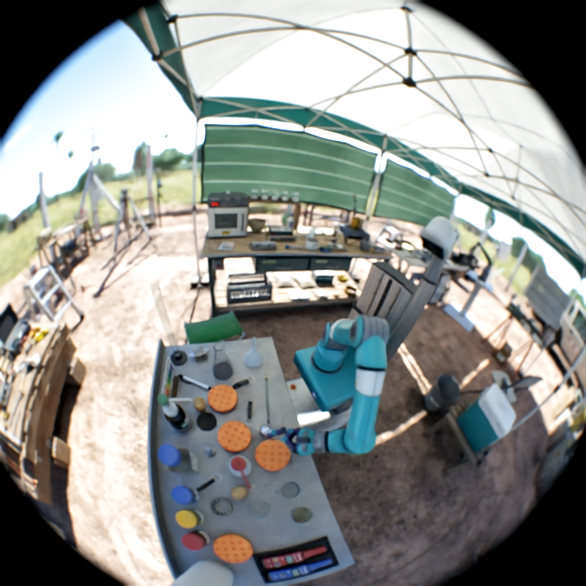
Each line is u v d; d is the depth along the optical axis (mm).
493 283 4980
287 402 647
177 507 291
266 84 1120
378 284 744
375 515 688
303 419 1083
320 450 387
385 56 568
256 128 1533
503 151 968
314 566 173
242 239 1737
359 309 874
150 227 4236
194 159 1573
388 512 689
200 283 2463
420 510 634
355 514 717
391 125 1586
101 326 1616
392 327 708
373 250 1993
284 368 1661
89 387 1065
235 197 1529
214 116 1354
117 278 2354
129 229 3004
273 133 1620
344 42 302
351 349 926
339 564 176
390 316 712
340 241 2042
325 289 2351
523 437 744
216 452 468
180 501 268
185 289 2359
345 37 467
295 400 1185
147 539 338
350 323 540
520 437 771
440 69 415
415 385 1589
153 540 352
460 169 2021
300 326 2105
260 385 689
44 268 1081
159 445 435
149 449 381
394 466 984
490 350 2034
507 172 1202
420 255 2272
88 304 1818
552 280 1036
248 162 1750
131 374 1315
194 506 310
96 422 871
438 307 2813
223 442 480
